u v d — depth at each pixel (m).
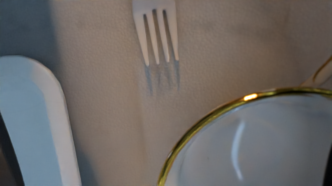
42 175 0.235
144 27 0.193
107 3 0.196
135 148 0.221
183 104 0.206
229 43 0.191
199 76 0.200
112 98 0.213
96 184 0.234
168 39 0.196
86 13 0.200
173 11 0.188
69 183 0.181
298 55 0.187
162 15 0.190
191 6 0.189
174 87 0.204
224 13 0.187
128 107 0.213
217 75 0.198
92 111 0.218
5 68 0.167
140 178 0.227
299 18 0.181
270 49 0.188
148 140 0.217
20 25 0.209
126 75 0.207
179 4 0.189
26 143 0.230
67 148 0.175
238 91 0.198
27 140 0.229
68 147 0.174
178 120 0.210
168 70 0.202
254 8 0.183
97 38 0.203
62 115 0.169
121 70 0.207
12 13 0.208
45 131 0.224
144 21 0.196
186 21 0.192
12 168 0.132
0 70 0.168
